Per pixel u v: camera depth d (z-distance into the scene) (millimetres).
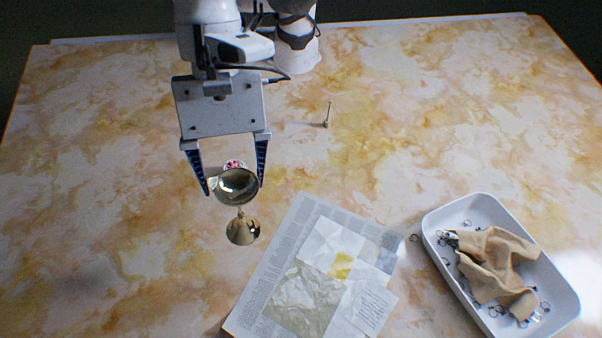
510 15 1510
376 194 989
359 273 865
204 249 872
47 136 1019
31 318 765
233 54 457
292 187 983
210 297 813
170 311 791
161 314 787
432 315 825
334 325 798
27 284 801
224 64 487
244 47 451
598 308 860
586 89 1284
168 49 1248
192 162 570
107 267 833
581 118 1203
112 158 994
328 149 1061
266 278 844
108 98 1110
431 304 838
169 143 1034
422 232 866
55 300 787
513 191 1025
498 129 1151
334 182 1001
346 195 981
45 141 1009
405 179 1022
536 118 1189
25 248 844
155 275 831
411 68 1281
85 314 776
